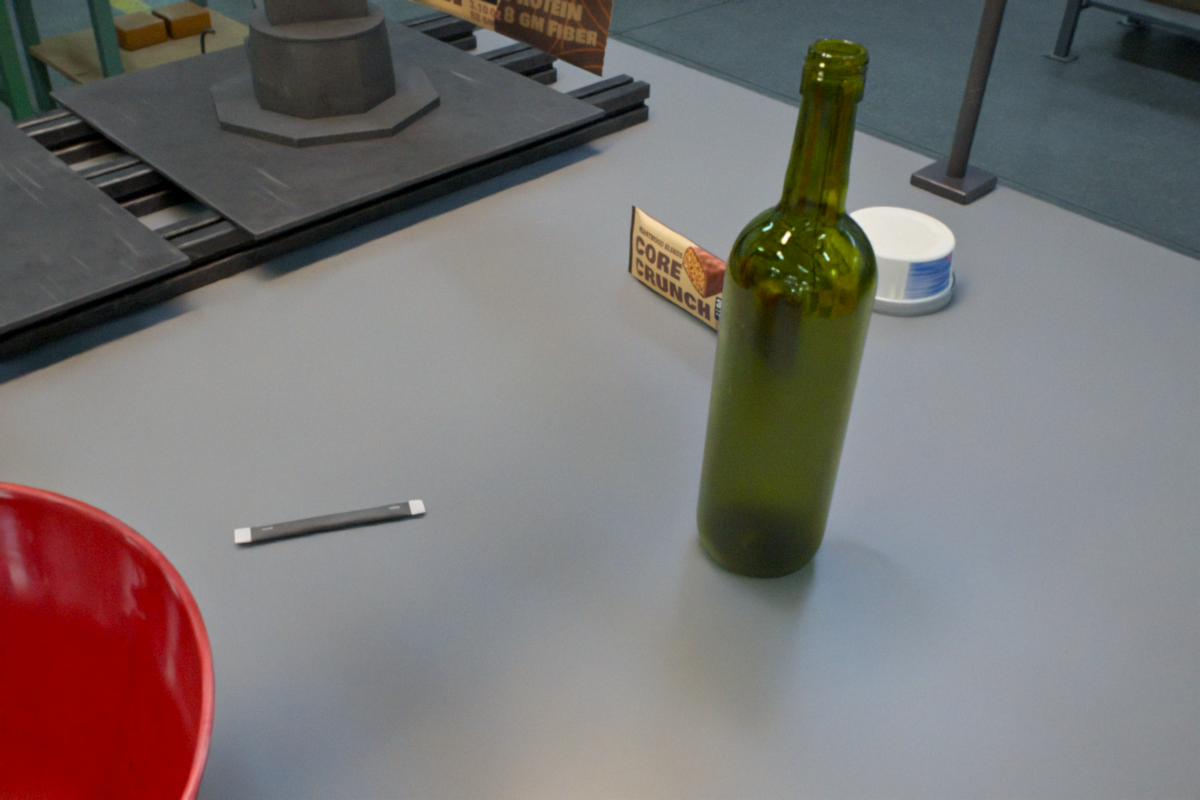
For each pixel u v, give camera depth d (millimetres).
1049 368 839
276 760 543
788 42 3898
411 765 544
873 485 724
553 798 532
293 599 628
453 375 805
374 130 1011
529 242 966
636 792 536
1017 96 3567
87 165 1059
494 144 1015
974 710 582
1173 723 579
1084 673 604
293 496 697
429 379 801
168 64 1149
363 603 627
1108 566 671
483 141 1019
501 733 561
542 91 1120
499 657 600
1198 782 550
